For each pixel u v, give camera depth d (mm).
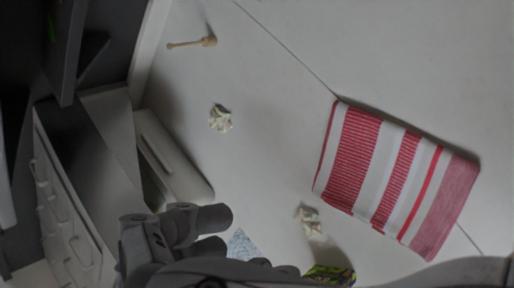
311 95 580
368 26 482
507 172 402
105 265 616
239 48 653
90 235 607
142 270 90
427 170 471
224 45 675
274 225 722
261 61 628
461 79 417
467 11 384
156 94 872
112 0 651
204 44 672
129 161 729
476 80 403
